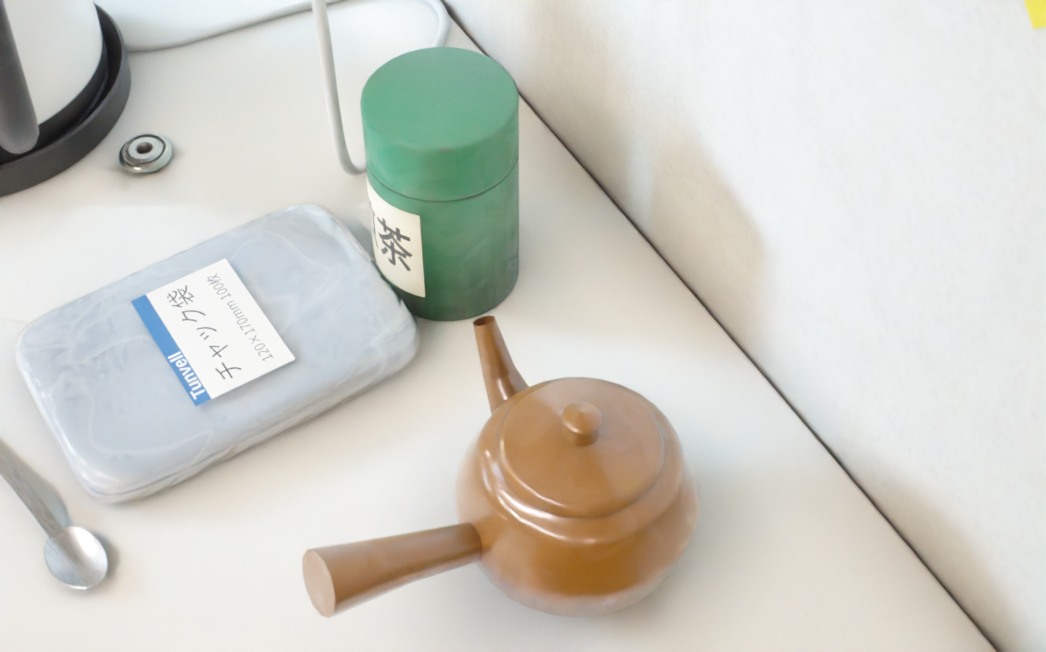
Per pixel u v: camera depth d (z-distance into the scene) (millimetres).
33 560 703
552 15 842
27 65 826
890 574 703
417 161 713
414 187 727
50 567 694
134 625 682
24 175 854
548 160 881
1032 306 566
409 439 752
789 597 696
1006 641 673
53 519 709
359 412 763
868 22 588
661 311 808
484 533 655
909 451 688
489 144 716
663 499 647
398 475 738
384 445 750
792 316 737
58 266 825
